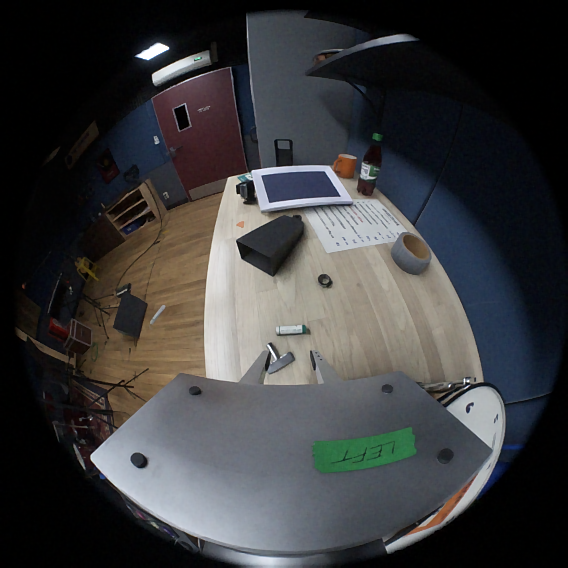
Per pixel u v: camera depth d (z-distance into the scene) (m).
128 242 1.940
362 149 0.497
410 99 0.139
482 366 0.177
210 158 1.700
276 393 0.067
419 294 0.288
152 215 2.083
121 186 1.336
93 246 1.545
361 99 0.303
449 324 0.248
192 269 1.490
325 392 0.067
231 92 0.867
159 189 1.823
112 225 1.557
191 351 1.091
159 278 1.460
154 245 1.764
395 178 0.404
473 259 0.215
